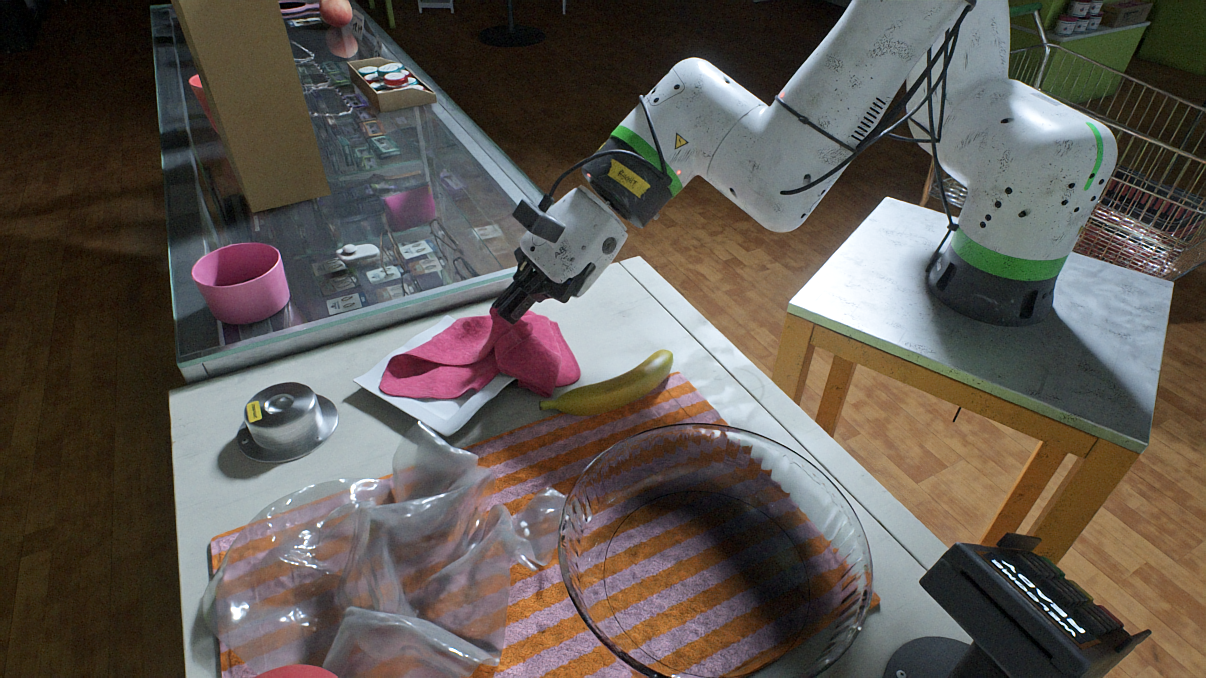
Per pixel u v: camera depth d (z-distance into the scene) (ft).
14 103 12.759
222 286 2.604
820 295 3.023
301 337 2.740
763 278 8.625
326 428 2.427
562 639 1.838
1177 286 8.655
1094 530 5.747
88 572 5.275
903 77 2.183
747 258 8.986
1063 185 2.498
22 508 5.723
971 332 2.835
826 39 2.222
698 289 8.410
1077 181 2.483
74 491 5.870
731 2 19.782
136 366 7.128
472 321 2.757
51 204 9.782
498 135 11.984
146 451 6.233
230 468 2.292
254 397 2.391
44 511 5.704
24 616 4.989
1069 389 2.572
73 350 7.308
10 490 5.865
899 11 2.048
